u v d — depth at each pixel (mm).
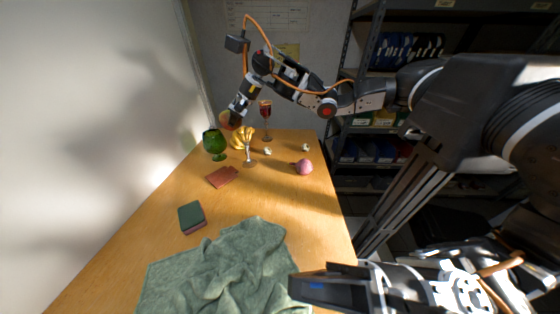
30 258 280
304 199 533
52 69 303
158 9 554
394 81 357
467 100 215
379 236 484
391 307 122
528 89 177
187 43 704
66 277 329
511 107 182
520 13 802
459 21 1001
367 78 861
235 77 1286
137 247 399
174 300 289
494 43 1084
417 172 328
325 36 1095
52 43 302
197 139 829
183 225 417
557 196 150
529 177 167
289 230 442
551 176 151
